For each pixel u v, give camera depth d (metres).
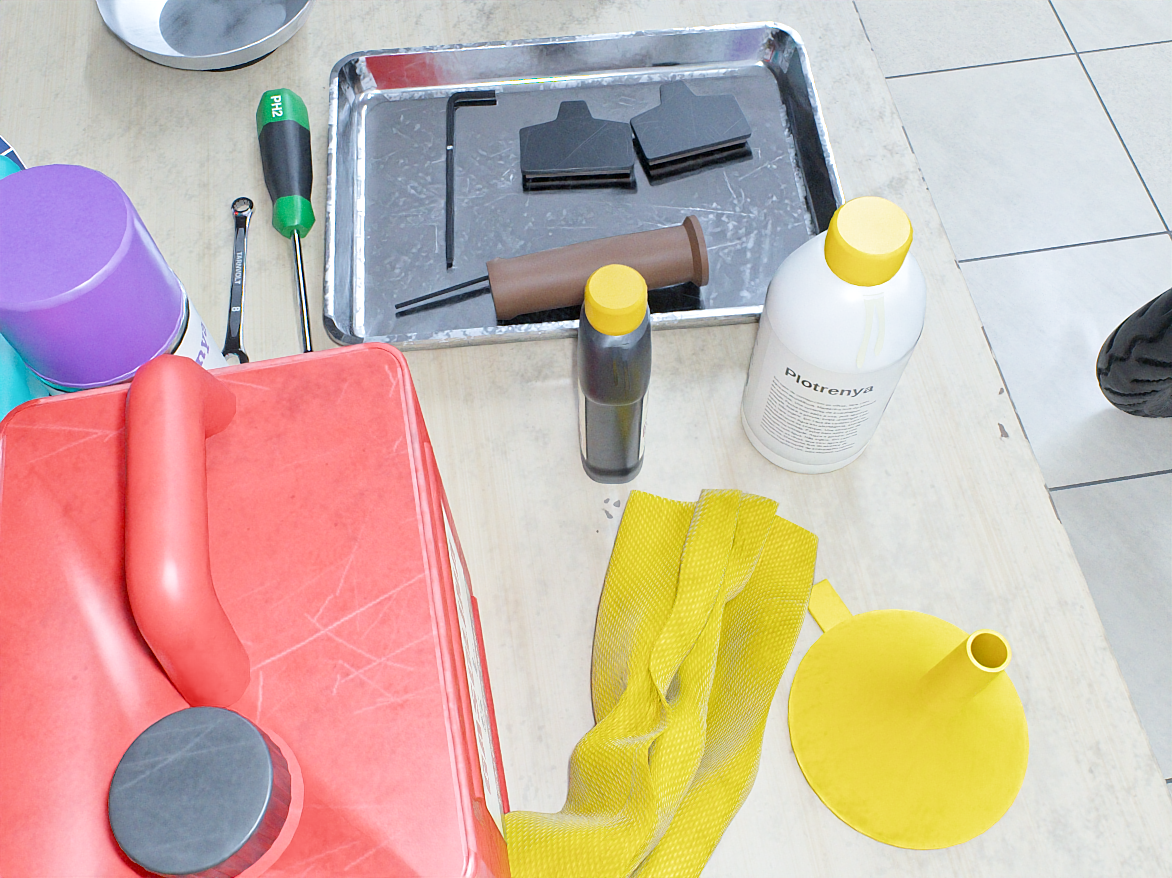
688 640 0.503
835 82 0.736
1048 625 0.558
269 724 0.324
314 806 0.313
